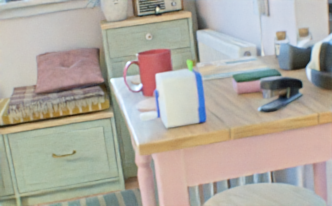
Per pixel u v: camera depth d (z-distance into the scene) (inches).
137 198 99.78
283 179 74.84
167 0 110.51
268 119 36.05
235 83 44.33
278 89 38.76
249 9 78.58
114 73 105.93
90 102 99.77
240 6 83.04
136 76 56.71
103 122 101.88
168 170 36.53
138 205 96.69
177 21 105.49
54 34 115.51
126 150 109.70
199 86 36.36
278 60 52.34
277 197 50.94
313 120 36.13
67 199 104.65
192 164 37.35
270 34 70.92
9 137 99.94
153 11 110.42
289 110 37.55
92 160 103.06
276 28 68.24
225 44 80.05
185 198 37.18
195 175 37.56
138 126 38.45
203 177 37.70
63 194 104.68
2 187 101.68
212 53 90.05
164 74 37.51
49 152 101.52
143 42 105.30
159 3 110.29
